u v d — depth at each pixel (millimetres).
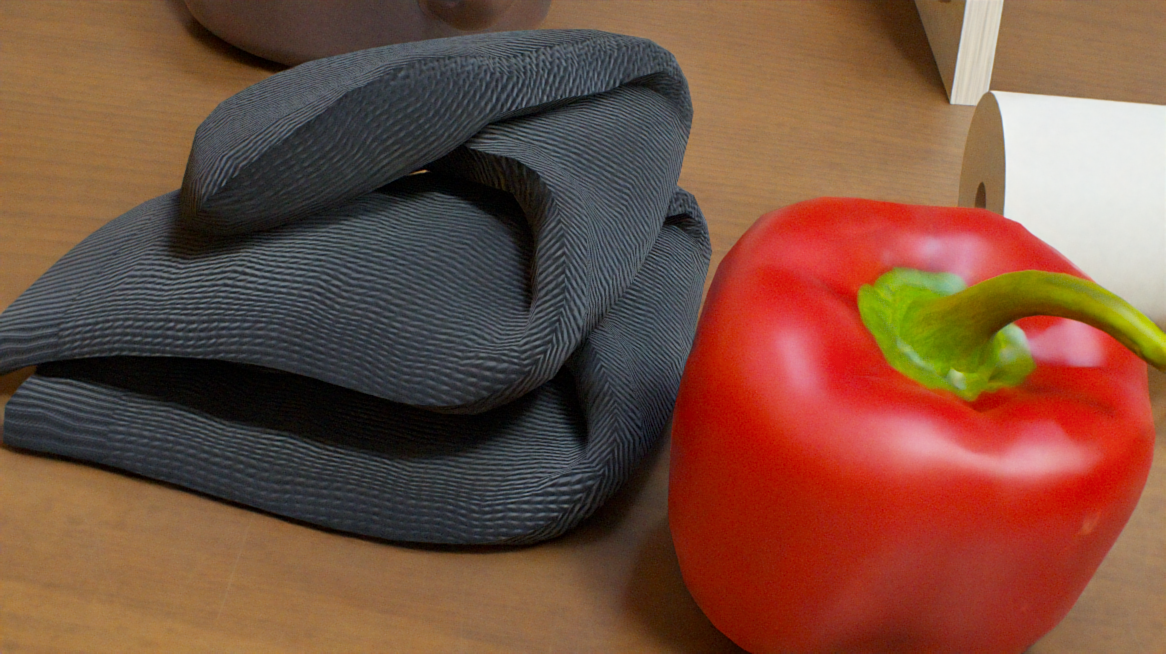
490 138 492
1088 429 404
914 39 680
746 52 663
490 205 498
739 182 600
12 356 488
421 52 482
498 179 487
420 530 462
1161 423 523
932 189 605
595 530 475
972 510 398
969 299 414
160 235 500
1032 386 419
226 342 464
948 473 395
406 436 481
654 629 450
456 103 478
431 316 467
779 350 405
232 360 463
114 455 475
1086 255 520
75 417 477
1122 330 393
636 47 517
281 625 442
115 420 477
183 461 473
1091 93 661
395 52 505
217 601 446
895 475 394
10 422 478
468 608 451
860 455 395
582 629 448
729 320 413
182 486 475
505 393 458
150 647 433
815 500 400
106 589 446
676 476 426
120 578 449
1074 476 401
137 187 573
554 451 479
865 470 395
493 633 445
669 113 523
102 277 494
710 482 414
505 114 489
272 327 463
